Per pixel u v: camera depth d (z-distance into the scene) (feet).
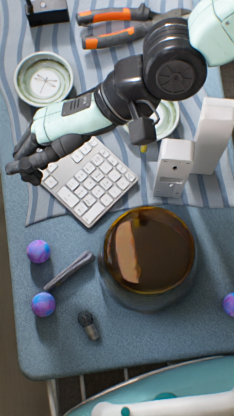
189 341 3.025
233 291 3.080
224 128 2.628
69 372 3.004
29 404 4.332
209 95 3.329
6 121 3.308
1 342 3.624
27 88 3.314
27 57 3.305
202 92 3.328
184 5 3.449
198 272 3.104
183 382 2.814
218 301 3.069
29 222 3.171
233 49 2.238
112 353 3.016
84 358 3.012
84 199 3.163
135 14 3.362
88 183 3.179
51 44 3.407
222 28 2.183
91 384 5.765
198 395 2.626
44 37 3.417
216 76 3.354
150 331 3.038
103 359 3.010
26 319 3.060
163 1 3.459
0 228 4.080
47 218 3.174
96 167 3.200
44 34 3.421
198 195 3.194
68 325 3.050
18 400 3.938
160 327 3.042
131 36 3.337
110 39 3.317
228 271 3.104
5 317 3.843
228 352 3.022
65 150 2.512
